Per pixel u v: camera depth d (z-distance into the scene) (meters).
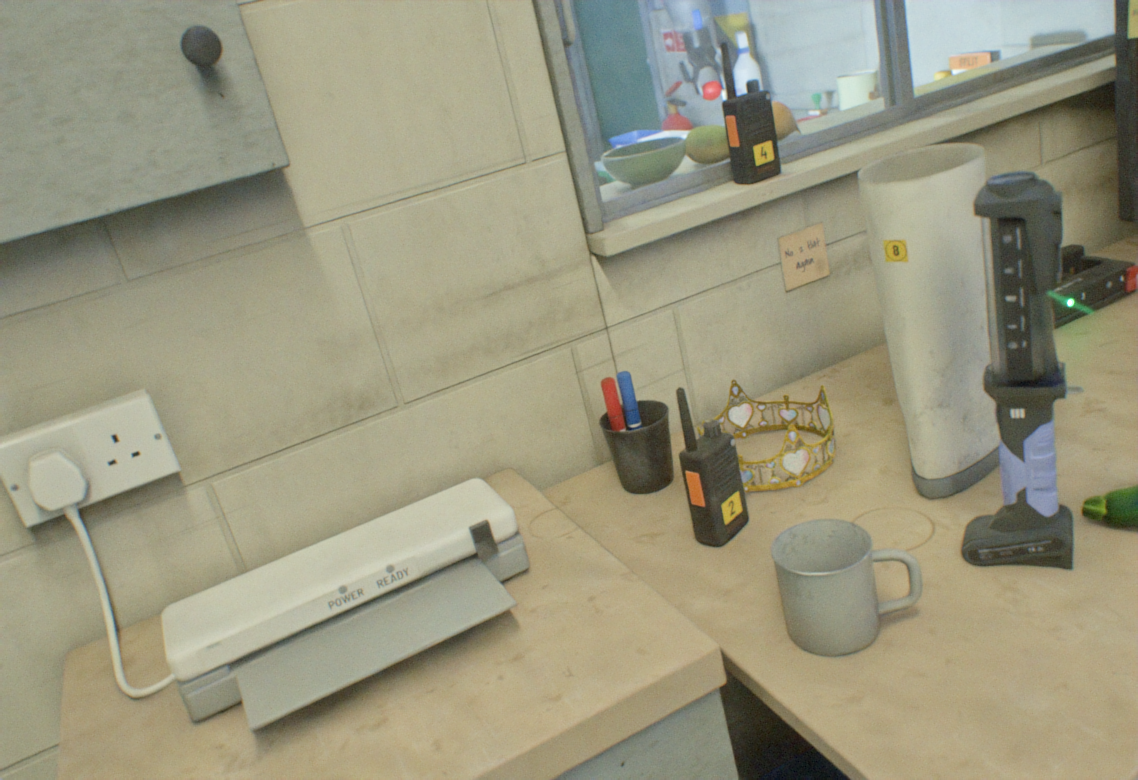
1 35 0.783
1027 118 1.440
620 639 0.822
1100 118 1.509
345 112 1.007
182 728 0.841
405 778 0.723
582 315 1.187
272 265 1.011
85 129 0.825
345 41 0.990
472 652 0.851
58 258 0.923
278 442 1.058
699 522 0.992
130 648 0.984
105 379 0.966
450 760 0.731
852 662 0.791
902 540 0.933
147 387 0.985
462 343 1.126
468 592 0.872
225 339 1.008
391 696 0.818
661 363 1.256
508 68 1.072
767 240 1.283
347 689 0.841
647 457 1.104
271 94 0.971
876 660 0.787
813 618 0.792
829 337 1.371
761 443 1.184
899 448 1.099
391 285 1.072
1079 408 1.093
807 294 1.335
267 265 1.009
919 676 0.760
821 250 1.325
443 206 1.077
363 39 0.997
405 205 1.058
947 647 0.783
